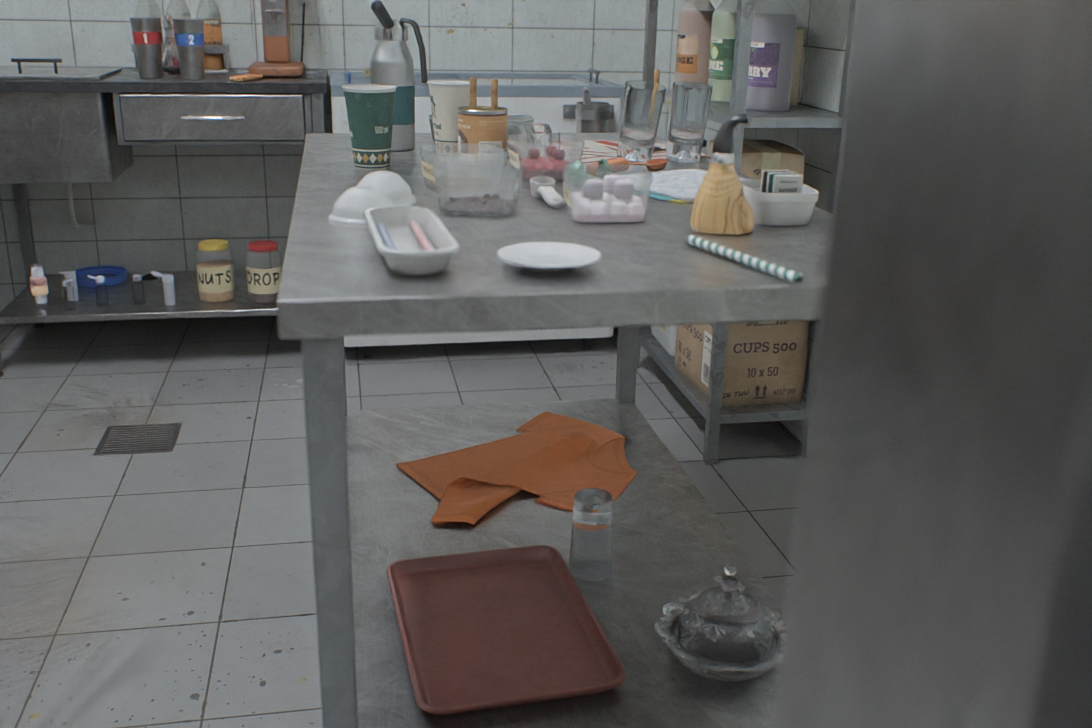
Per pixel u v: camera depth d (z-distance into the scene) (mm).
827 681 424
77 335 3744
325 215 1425
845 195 392
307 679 1904
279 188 3871
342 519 1141
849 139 388
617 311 1100
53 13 3552
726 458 2858
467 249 1253
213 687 1877
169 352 3591
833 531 414
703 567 1793
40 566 2255
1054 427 281
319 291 1065
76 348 3610
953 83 321
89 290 3598
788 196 1397
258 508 2527
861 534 391
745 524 2501
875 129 368
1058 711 302
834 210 402
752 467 2806
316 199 1532
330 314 1045
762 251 1275
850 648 403
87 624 2054
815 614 433
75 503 2532
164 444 2868
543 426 2351
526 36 3857
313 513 1132
